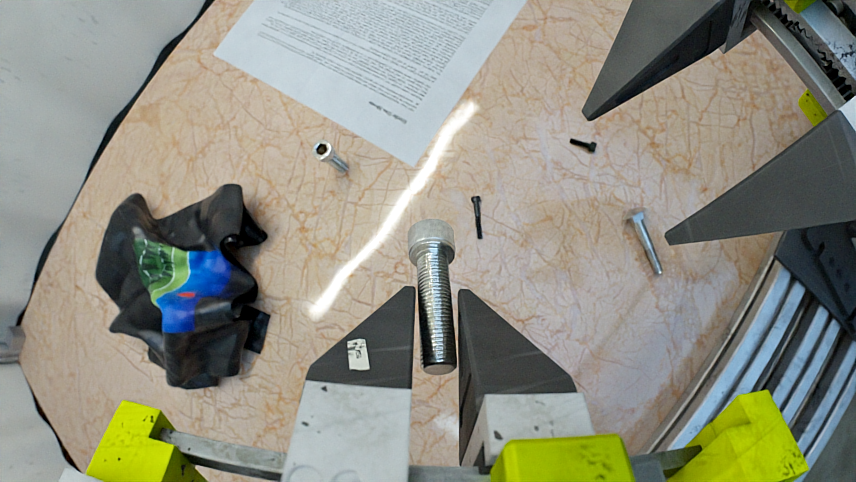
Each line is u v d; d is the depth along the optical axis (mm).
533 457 58
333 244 391
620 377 329
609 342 336
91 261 445
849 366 249
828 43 72
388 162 396
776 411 66
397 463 65
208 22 473
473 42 403
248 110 434
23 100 335
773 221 81
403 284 374
